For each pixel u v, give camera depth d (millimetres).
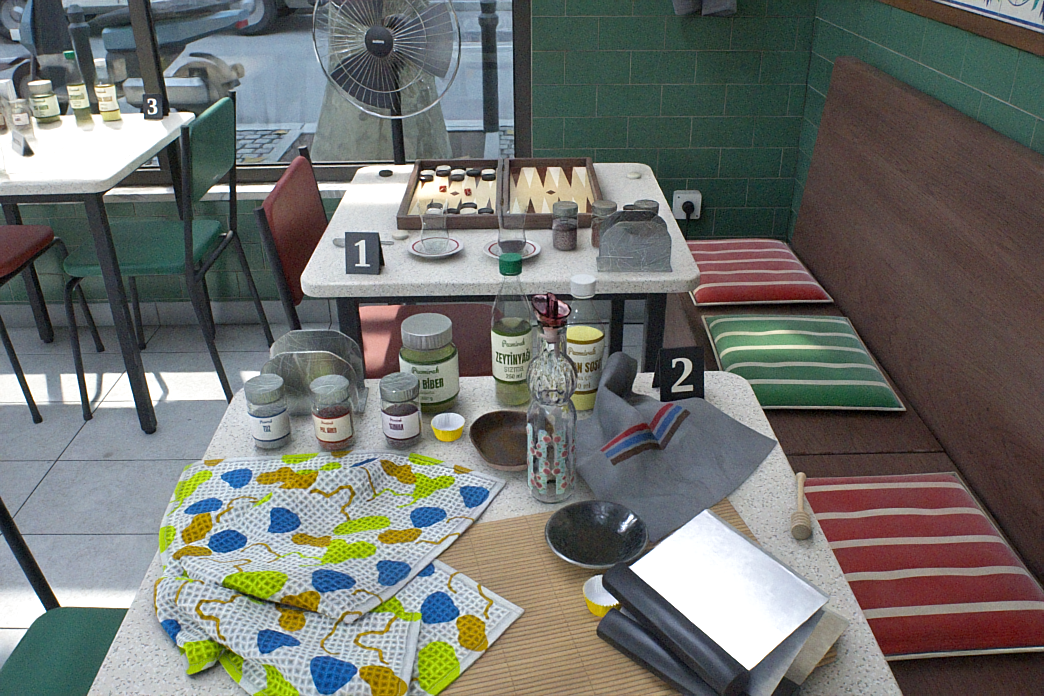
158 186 2839
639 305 3010
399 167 2082
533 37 2585
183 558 836
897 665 1153
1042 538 1303
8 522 1178
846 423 1676
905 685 1123
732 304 2107
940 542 1299
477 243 1642
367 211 1806
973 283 1549
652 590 761
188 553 843
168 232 2512
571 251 1605
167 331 2969
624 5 2546
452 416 1086
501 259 1052
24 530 2047
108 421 2470
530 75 2715
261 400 1014
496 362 1108
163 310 2982
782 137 2743
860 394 1695
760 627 719
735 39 2598
